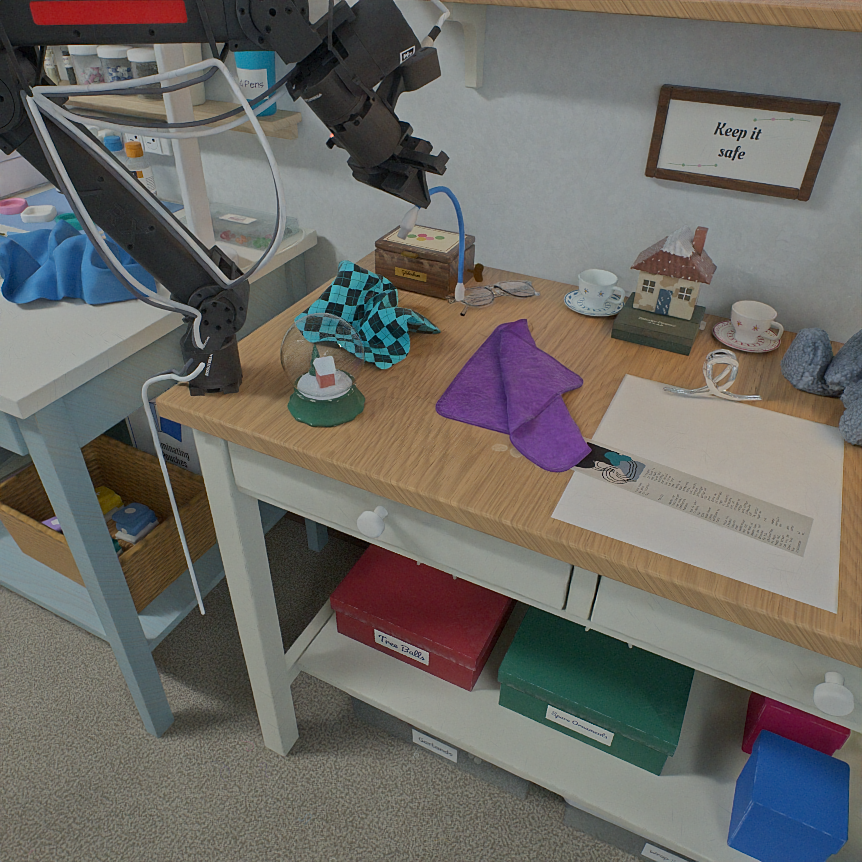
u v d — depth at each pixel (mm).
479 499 662
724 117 843
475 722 1084
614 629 691
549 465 700
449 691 1126
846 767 900
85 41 582
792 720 966
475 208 1070
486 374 835
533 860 1108
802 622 551
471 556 730
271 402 786
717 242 936
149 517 1354
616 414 776
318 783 1201
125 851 1109
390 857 1108
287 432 742
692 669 1054
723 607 575
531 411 760
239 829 1139
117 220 670
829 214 859
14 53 561
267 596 1018
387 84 689
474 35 908
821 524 640
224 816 1155
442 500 662
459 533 720
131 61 1217
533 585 711
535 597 719
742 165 862
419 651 1129
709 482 684
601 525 635
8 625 1454
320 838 1130
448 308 977
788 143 827
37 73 599
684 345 876
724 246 935
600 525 635
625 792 1000
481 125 998
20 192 1342
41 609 1489
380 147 685
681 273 871
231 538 922
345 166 1134
